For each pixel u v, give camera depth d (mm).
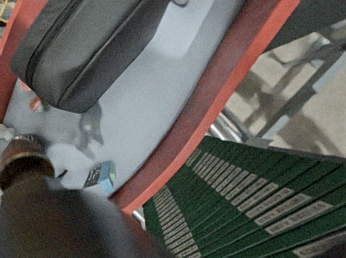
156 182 160
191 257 153
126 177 266
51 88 133
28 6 188
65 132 329
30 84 163
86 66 105
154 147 208
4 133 389
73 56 103
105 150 282
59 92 130
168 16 81
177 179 428
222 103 57
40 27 105
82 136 305
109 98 238
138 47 110
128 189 242
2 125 405
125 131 241
